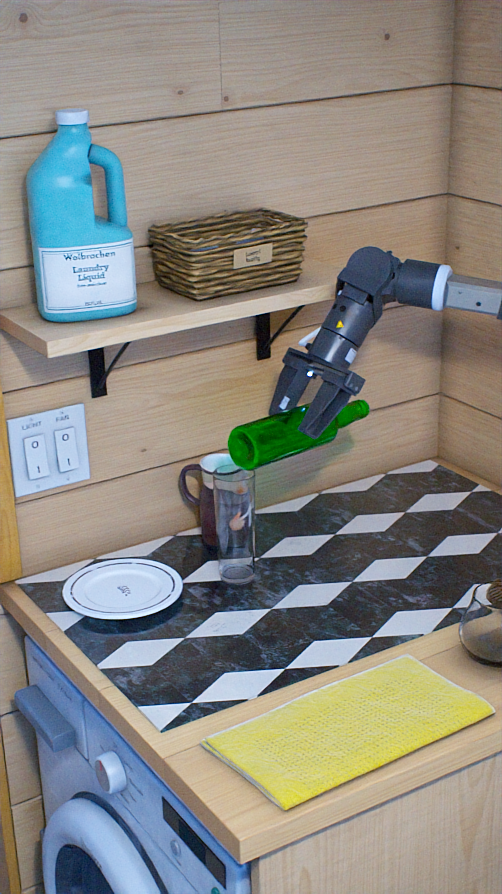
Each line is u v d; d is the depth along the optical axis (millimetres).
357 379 1573
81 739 1707
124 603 1708
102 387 1771
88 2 1580
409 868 1456
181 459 1890
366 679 1516
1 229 1623
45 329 1565
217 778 1372
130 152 1678
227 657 1590
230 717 1475
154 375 1816
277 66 1747
